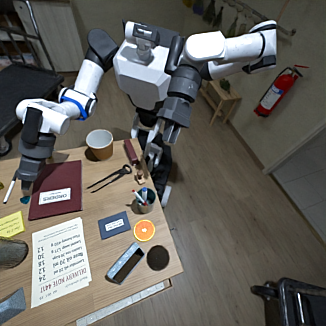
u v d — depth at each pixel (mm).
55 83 1950
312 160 2247
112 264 543
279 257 1510
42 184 637
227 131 2331
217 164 1991
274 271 1441
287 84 1412
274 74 1629
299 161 2203
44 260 522
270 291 1189
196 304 1247
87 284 506
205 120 2394
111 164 743
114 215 613
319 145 2435
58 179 656
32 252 531
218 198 1748
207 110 2525
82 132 1977
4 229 547
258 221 1670
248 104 1998
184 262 1386
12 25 2111
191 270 1361
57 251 540
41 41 1698
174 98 465
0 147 1605
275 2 1478
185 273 1344
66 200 617
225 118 2337
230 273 1388
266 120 1823
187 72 457
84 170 710
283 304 1083
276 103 1565
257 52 497
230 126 2356
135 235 593
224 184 1852
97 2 2304
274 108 1635
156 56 714
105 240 577
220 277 1362
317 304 1101
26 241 545
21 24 2132
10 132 1842
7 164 678
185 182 1799
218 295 1295
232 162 2039
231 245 1510
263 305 1299
